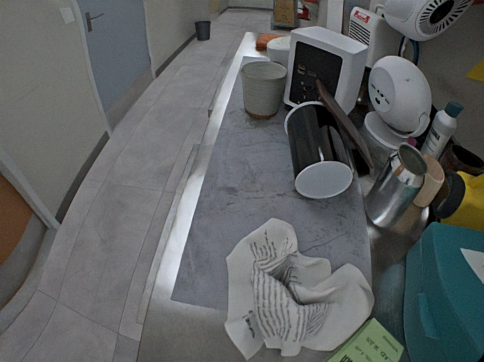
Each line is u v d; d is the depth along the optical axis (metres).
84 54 1.216
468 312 0.145
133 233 1.260
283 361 0.195
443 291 0.158
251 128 0.440
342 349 0.188
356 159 0.393
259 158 0.390
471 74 0.316
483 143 0.314
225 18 4.480
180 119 1.931
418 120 0.328
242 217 0.319
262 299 0.203
